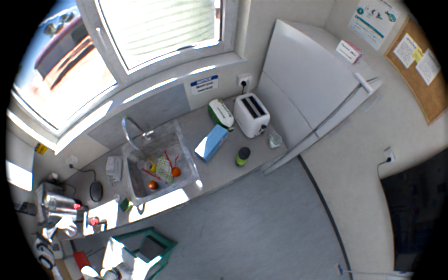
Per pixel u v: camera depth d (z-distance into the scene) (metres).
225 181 0.844
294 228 1.499
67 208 0.433
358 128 0.848
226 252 1.354
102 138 0.717
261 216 1.567
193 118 1.015
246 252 1.363
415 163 0.319
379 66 0.441
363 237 0.882
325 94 0.536
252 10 0.484
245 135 0.970
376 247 0.636
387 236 0.521
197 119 1.013
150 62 0.612
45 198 0.253
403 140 0.426
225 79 0.913
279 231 1.485
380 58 0.399
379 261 0.507
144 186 0.937
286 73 0.715
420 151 0.267
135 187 0.806
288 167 1.850
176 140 1.057
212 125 0.999
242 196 1.663
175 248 1.319
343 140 1.058
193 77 0.768
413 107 0.279
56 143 0.445
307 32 0.479
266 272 1.233
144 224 1.397
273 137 0.935
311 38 0.439
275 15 0.541
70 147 0.535
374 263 0.577
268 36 0.687
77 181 0.700
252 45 0.721
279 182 1.757
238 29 0.656
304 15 0.561
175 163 1.025
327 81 0.490
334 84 0.462
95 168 0.782
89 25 0.207
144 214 0.710
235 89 1.063
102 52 0.376
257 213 1.581
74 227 0.345
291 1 0.450
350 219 1.122
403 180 0.413
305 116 0.734
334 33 0.634
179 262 1.239
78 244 0.926
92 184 0.711
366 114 0.725
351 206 1.098
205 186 0.823
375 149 0.718
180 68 0.728
